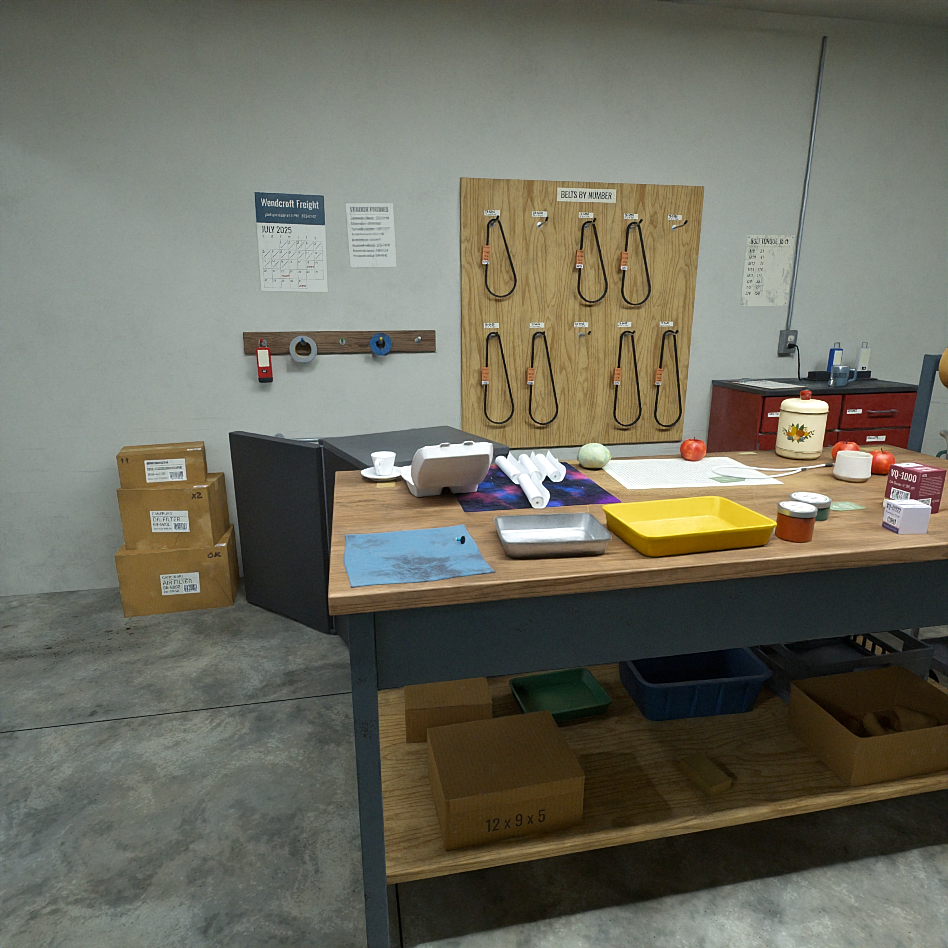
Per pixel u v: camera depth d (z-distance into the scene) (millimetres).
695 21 2950
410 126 2834
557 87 2909
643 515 1335
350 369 3060
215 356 2927
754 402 3081
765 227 3279
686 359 3362
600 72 2928
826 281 3425
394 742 1658
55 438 2886
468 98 2849
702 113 3066
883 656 1767
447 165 2906
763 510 1420
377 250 2939
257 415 3032
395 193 2894
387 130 2820
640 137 3039
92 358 2830
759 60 3053
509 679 1936
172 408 2950
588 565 1123
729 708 1757
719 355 3417
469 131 2886
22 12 2465
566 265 3109
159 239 2759
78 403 2867
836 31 3088
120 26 2536
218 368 2943
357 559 1148
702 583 1174
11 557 2984
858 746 1471
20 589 3030
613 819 1409
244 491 2751
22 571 3010
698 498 1363
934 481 1370
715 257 3269
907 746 1499
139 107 2619
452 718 1650
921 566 1266
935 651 2243
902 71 3203
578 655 1163
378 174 2859
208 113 2672
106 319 2800
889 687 1765
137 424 2939
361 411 3123
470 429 3233
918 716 1651
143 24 2549
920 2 2915
